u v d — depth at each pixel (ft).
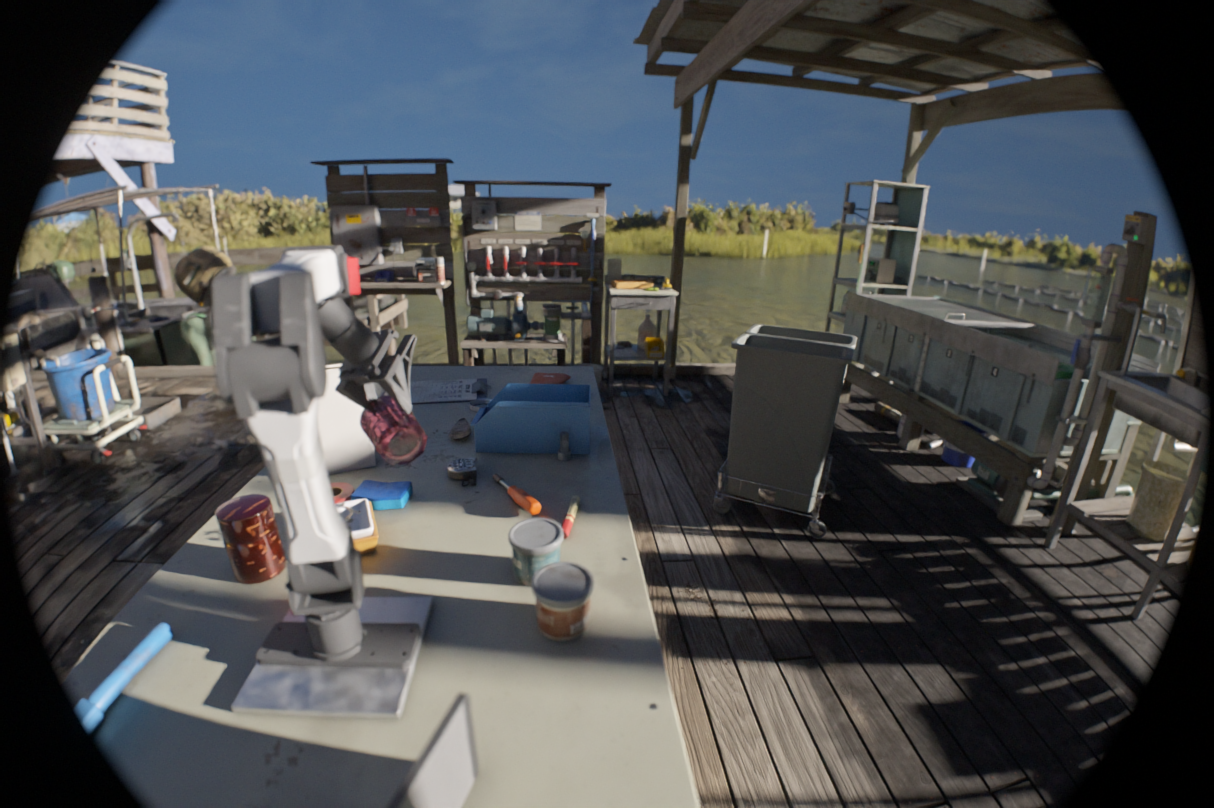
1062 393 7.416
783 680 5.463
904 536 8.055
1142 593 5.861
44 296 14.880
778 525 8.334
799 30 9.168
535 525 2.694
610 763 1.736
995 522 8.416
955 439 9.620
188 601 2.345
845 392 13.942
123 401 10.248
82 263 23.579
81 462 9.417
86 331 9.671
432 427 4.502
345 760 1.681
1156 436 7.207
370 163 13.020
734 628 6.189
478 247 13.986
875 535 8.085
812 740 4.787
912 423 10.954
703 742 4.750
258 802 1.490
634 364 16.097
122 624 2.138
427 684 2.023
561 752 1.772
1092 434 6.925
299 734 1.756
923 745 4.612
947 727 4.792
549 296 14.614
